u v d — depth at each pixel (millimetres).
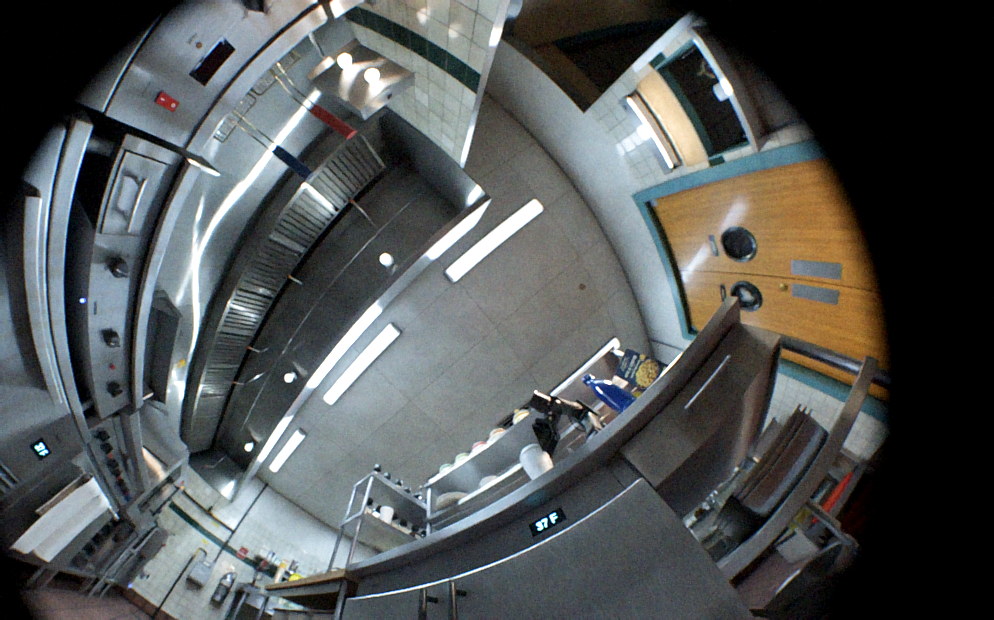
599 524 324
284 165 816
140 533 691
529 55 484
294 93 422
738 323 267
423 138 889
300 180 956
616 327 2024
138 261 224
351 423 2553
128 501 503
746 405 231
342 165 1035
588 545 310
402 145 1117
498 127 1210
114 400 327
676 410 342
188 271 827
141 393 426
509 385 2341
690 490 346
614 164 893
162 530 1104
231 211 798
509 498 521
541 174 1408
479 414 2493
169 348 852
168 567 1130
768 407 221
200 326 1271
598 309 1954
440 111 604
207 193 570
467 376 2299
